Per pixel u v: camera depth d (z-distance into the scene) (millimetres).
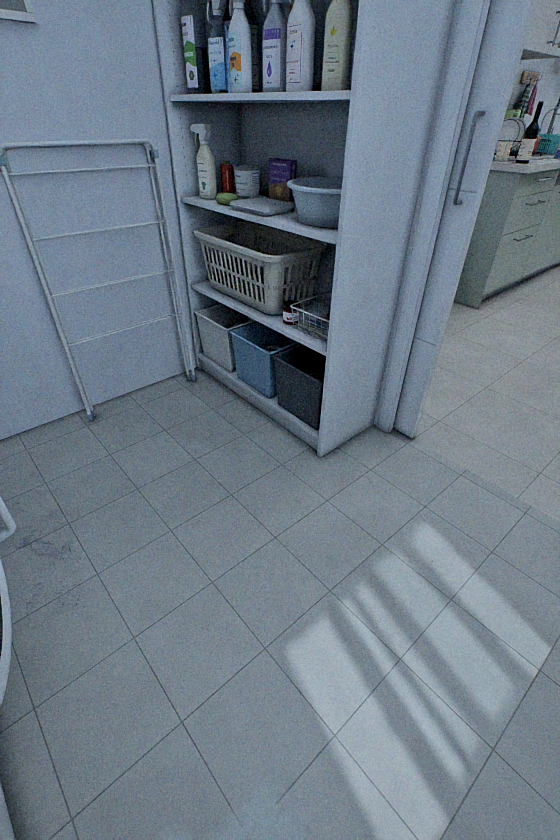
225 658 1062
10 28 1215
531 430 1849
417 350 1582
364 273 1317
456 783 870
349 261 1242
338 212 1261
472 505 1490
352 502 1493
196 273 1952
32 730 934
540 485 1575
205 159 1616
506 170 2519
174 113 1573
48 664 1045
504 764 897
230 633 1113
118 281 1694
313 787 862
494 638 1112
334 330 1352
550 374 2252
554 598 1207
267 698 991
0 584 867
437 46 1078
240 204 1493
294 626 1131
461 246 1307
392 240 1334
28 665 1042
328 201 1237
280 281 1558
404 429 1789
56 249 1557
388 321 1546
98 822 815
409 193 1280
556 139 3140
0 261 1459
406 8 961
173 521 1413
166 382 2131
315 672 1039
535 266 3358
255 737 929
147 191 1675
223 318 2150
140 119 1541
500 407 1991
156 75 1510
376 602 1189
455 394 2078
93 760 892
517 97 3075
